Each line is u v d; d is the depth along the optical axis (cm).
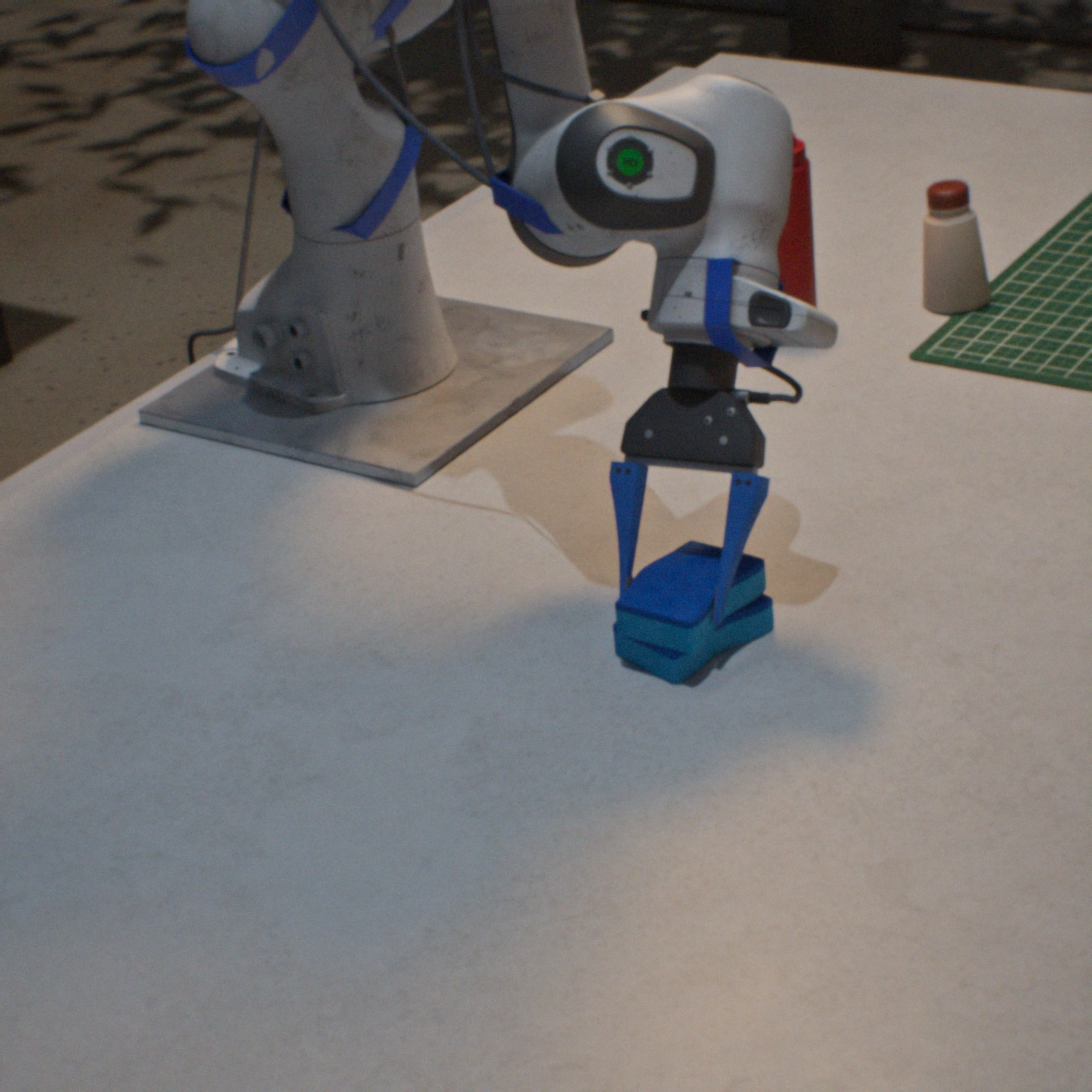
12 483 208.7
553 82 177.0
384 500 198.6
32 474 209.9
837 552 184.1
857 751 161.1
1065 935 142.7
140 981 147.4
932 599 176.9
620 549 172.9
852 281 227.6
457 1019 141.5
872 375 209.9
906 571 180.7
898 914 145.9
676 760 162.2
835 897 147.9
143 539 196.9
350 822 159.7
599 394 211.9
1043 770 157.2
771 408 206.3
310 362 212.5
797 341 169.3
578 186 165.6
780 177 169.9
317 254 208.0
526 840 156.1
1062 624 172.2
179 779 166.1
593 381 214.3
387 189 205.2
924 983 140.2
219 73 194.7
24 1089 139.9
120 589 190.0
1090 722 161.4
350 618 182.7
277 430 208.9
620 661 173.7
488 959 146.0
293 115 199.5
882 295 224.2
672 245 169.6
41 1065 141.6
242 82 195.1
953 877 148.5
